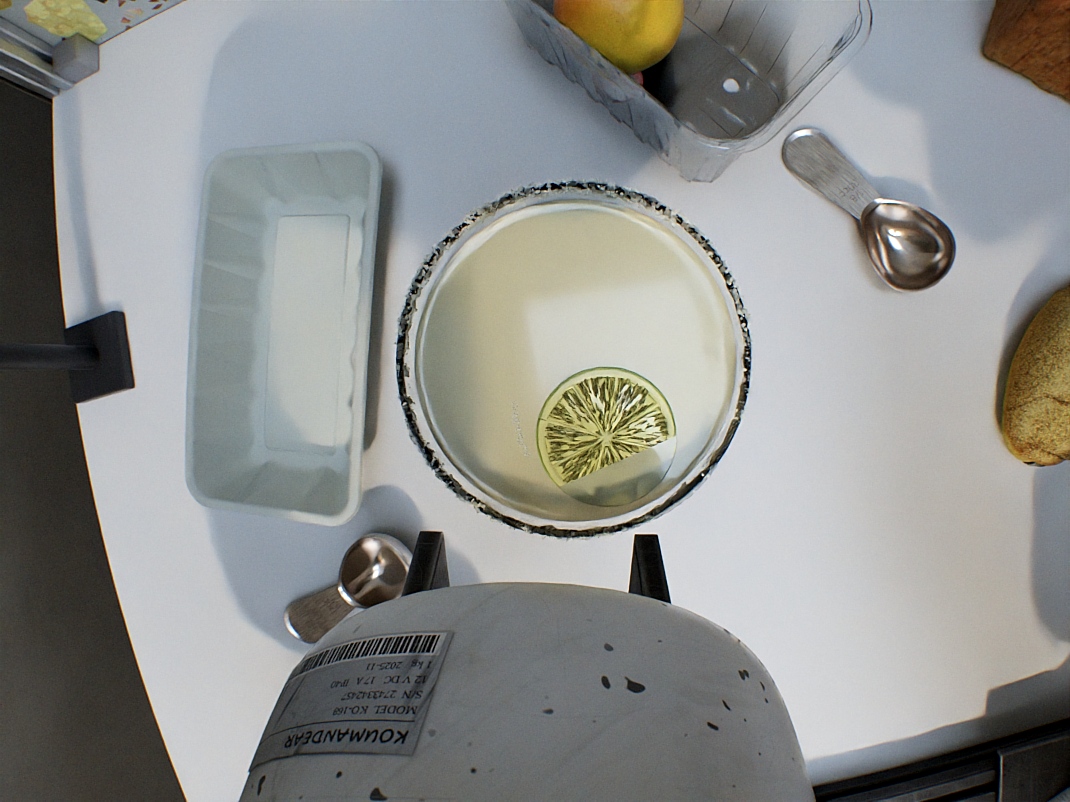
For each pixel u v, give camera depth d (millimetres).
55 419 500
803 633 361
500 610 73
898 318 344
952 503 344
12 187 465
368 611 81
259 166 362
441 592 79
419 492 391
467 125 375
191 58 402
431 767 54
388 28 379
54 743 418
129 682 524
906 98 335
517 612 73
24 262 478
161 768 530
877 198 325
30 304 483
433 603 77
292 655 411
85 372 413
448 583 115
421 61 377
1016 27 283
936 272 322
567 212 210
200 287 362
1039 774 306
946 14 326
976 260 334
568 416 212
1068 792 301
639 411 209
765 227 353
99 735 468
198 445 371
